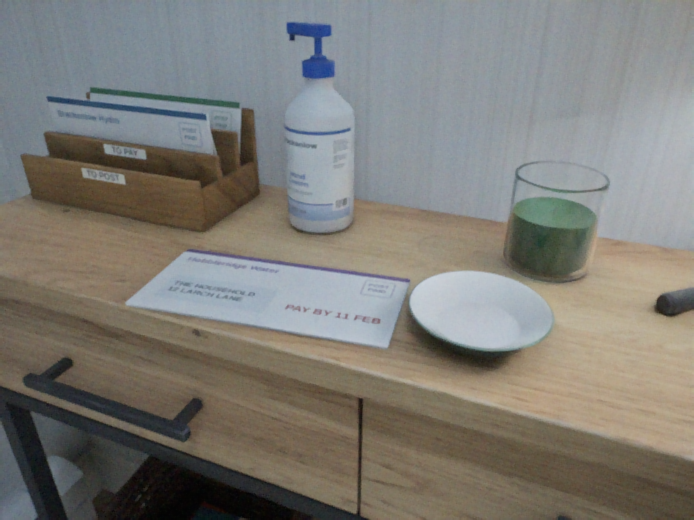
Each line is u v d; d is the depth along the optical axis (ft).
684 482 1.081
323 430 1.529
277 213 2.087
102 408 1.654
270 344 1.365
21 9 2.532
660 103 1.726
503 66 1.853
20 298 1.689
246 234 1.922
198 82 2.339
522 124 1.910
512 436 1.194
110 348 1.747
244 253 1.795
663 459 1.077
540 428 1.156
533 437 1.174
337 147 1.784
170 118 1.950
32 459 2.358
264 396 1.562
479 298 1.492
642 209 1.881
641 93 1.734
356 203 2.178
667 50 1.660
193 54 2.289
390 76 2.014
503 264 1.735
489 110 1.932
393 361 1.306
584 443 1.131
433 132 2.043
